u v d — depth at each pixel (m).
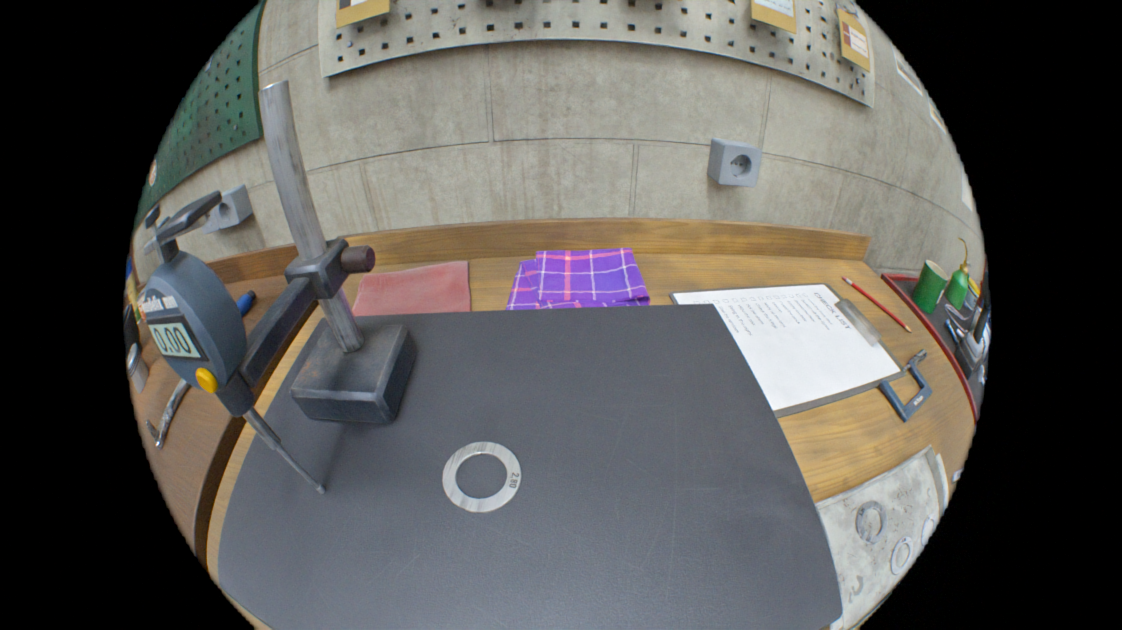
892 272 0.653
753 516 0.165
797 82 0.413
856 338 0.389
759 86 0.428
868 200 0.538
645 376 0.256
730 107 0.455
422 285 0.497
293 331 0.455
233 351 0.097
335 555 0.145
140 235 0.440
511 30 0.372
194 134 0.352
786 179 0.527
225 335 0.092
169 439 0.243
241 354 0.106
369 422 0.222
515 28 0.384
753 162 0.467
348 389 0.204
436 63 0.407
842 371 0.344
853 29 0.277
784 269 0.540
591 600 0.138
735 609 0.123
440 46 0.377
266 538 0.141
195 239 0.516
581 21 0.367
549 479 0.194
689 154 0.508
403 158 0.493
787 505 0.166
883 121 0.422
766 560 0.142
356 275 0.540
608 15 0.361
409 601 0.132
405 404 0.236
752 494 0.176
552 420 0.227
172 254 0.070
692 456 0.201
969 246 0.572
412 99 0.437
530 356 0.274
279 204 0.511
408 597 0.134
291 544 0.143
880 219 0.563
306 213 0.169
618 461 0.202
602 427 0.222
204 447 0.256
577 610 0.134
